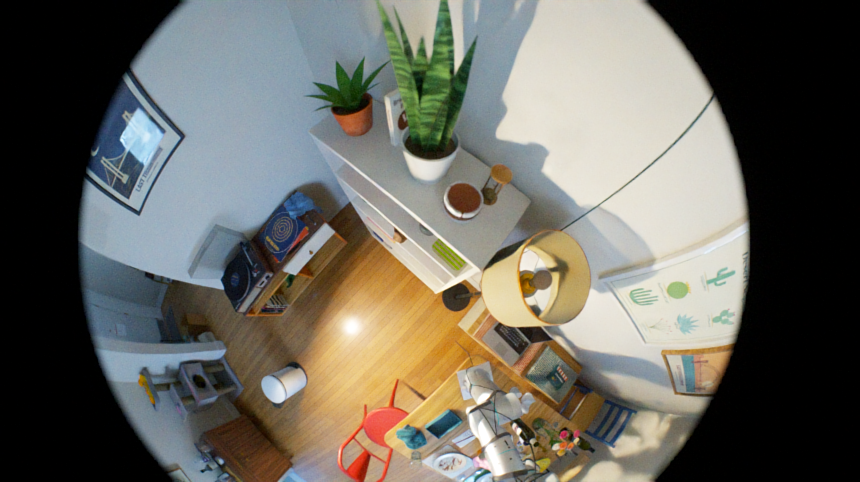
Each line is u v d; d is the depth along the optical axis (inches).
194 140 19.90
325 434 54.94
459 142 18.25
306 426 55.56
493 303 22.49
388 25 6.64
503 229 21.13
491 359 64.17
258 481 21.27
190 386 32.39
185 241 28.90
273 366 62.99
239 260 42.87
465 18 9.53
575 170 14.66
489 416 21.21
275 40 18.96
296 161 47.58
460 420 33.30
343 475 47.59
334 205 75.77
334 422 57.07
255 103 26.82
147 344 20.17
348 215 80.29
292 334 67.24
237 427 38.56
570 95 9.80
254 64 19.98
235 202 38.37
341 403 59.83
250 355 63.65
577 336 36.64
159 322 58.20
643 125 6.17
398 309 70.14
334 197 72.69
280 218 50.58
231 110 23.31
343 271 74.10
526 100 13.25
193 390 32.12
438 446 32.31
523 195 22.29
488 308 24.32
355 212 80.58
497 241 20.77
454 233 21.08
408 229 33.41
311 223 50.73
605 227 15.56
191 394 31.23
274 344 65.76
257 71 21.71
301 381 58.09
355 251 76.15
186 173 22.01
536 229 25.70
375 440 41.74
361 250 76.21
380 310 70.10
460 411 35.13
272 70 24.10
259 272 43.00
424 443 31.60
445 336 67.20
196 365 42.71
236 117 25.37
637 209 10.86
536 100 12.53
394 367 64.33
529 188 21.41
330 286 72.57
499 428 18.64
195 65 9.75
